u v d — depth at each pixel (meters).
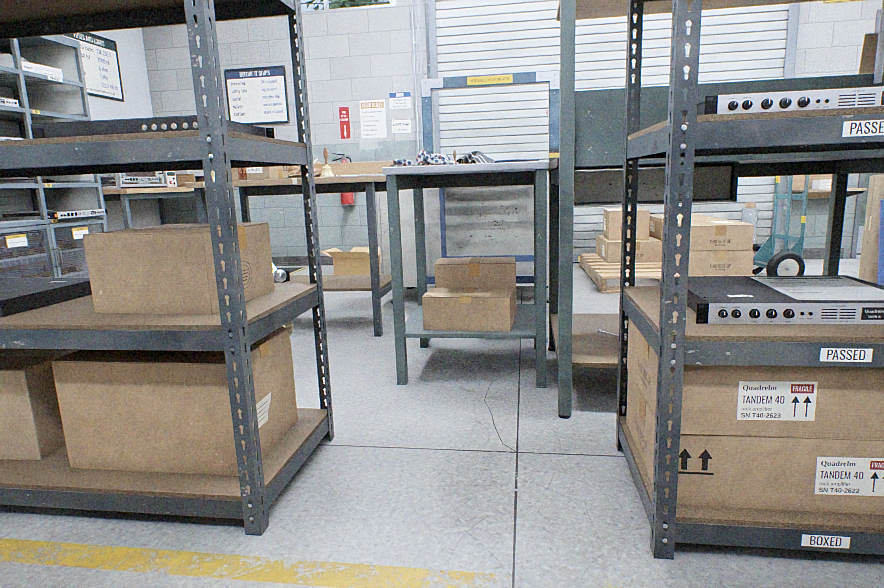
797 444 1.145
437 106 5.170
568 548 1.229
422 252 2.665
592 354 1.971
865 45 1.848
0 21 1.686
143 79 5.560
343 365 2.531
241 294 1.227
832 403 1.119
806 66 4.747
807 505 1.166
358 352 2.719
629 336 1.542
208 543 1.291
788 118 0.988
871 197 3.451
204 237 1.296
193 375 1.357
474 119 5.166
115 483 1.380
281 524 1.354
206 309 1.327
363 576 1.164
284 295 1.531
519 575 1.151
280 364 1.600
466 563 1.192
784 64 4.706
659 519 1.168
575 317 2.499
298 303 1.542
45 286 1.558
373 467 1.610
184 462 1.411
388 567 1.188
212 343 1.235
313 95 5.414
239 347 1.223
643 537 1.257
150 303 1.359
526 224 3.540
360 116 5.385
